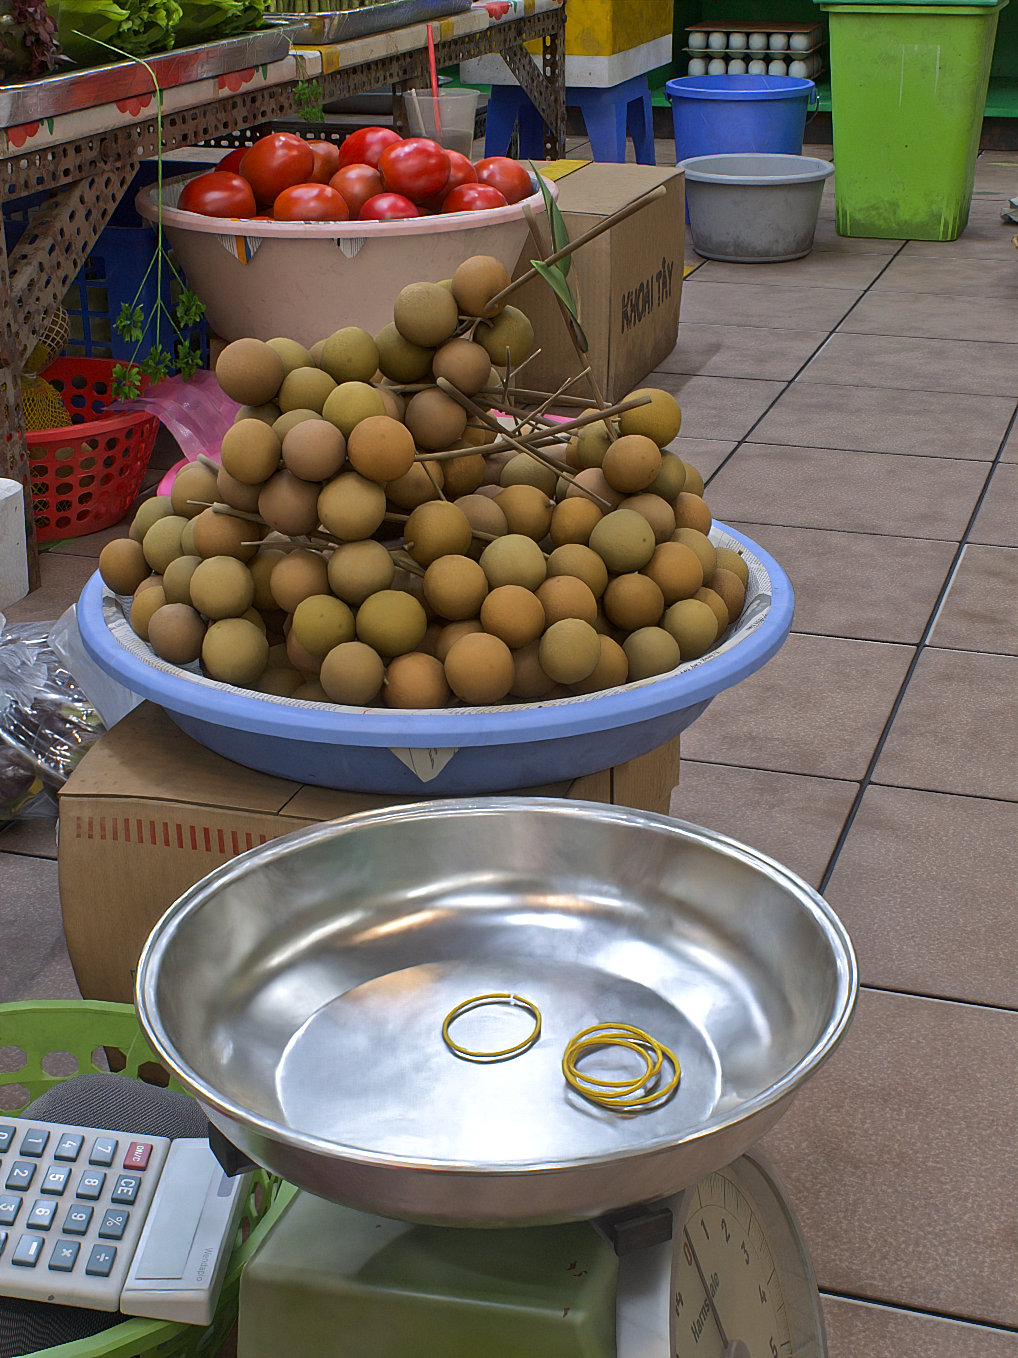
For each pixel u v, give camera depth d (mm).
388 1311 764
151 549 1160
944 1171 1130
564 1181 678
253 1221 1009
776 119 3654
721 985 851
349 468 1084
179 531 1159
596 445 1178
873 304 3159
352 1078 803
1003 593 1974
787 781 1591
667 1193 707
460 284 1127
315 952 875
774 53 4859
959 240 3633
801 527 2167
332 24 2501
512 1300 748
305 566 1076
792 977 822
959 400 2630
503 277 1128
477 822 909
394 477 1054
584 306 2563
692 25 5180
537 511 1141
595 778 1141
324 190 2149
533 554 1077
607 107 3629
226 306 2256
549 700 1115
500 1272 763
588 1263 763
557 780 1099
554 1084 798
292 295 2196
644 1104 785
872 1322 1017
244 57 2262
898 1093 1200
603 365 2583
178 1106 983
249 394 1094
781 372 2774
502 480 1281
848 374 2762
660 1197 707
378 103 3745
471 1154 757
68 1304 857
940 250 3550
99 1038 1087
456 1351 759
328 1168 690
